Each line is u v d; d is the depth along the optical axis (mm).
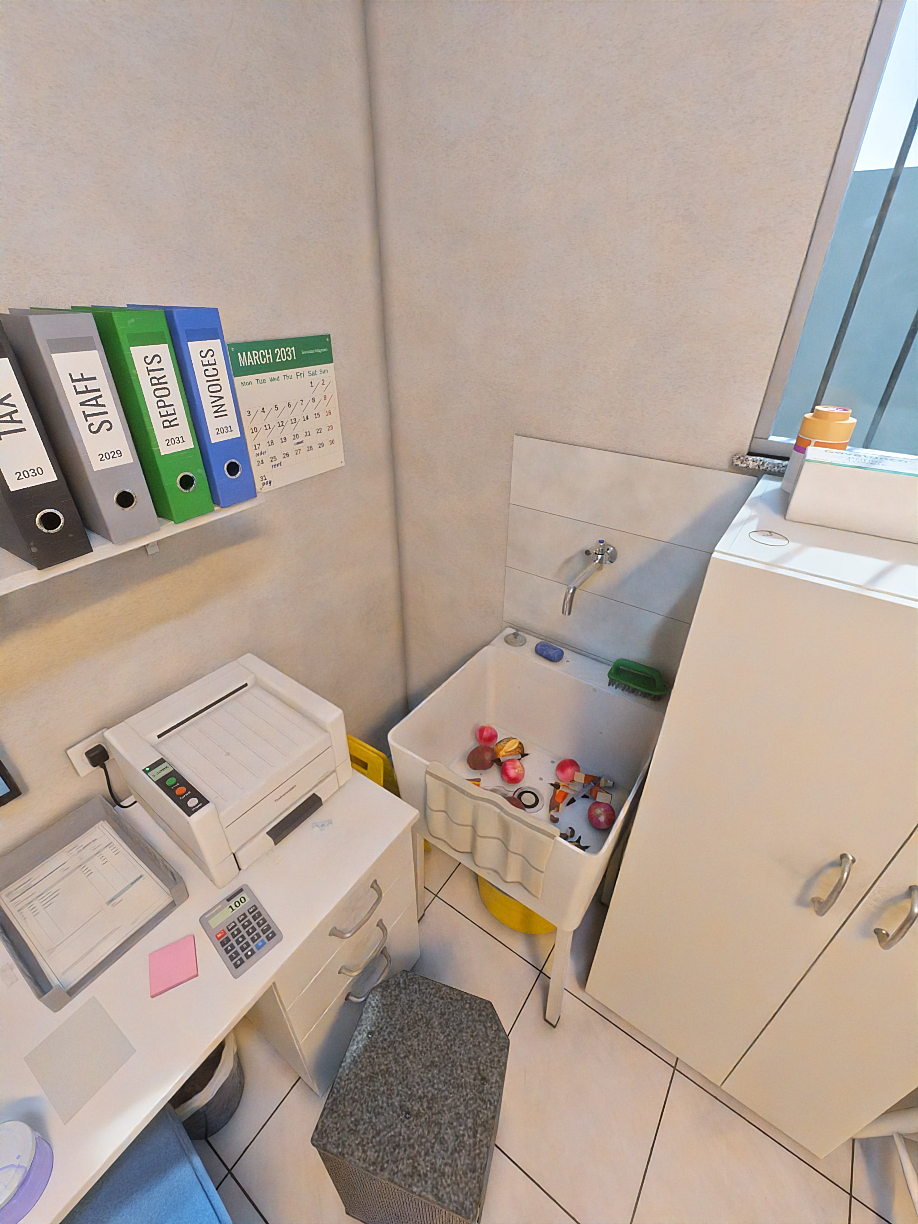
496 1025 1039
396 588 1915
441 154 1190
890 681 701
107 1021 881
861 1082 1042
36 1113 784
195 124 960
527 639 1626
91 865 1107
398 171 1264
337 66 1141
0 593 715
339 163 1216
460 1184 854
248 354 1175
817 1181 1233
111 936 990
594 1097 1361
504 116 1085
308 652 1640
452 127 1152
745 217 936
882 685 708
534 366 1279
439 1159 879
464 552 1675
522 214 1146
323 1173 1242
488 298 1272
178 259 1006
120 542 811
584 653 1562
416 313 1403
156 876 1095
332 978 1184
